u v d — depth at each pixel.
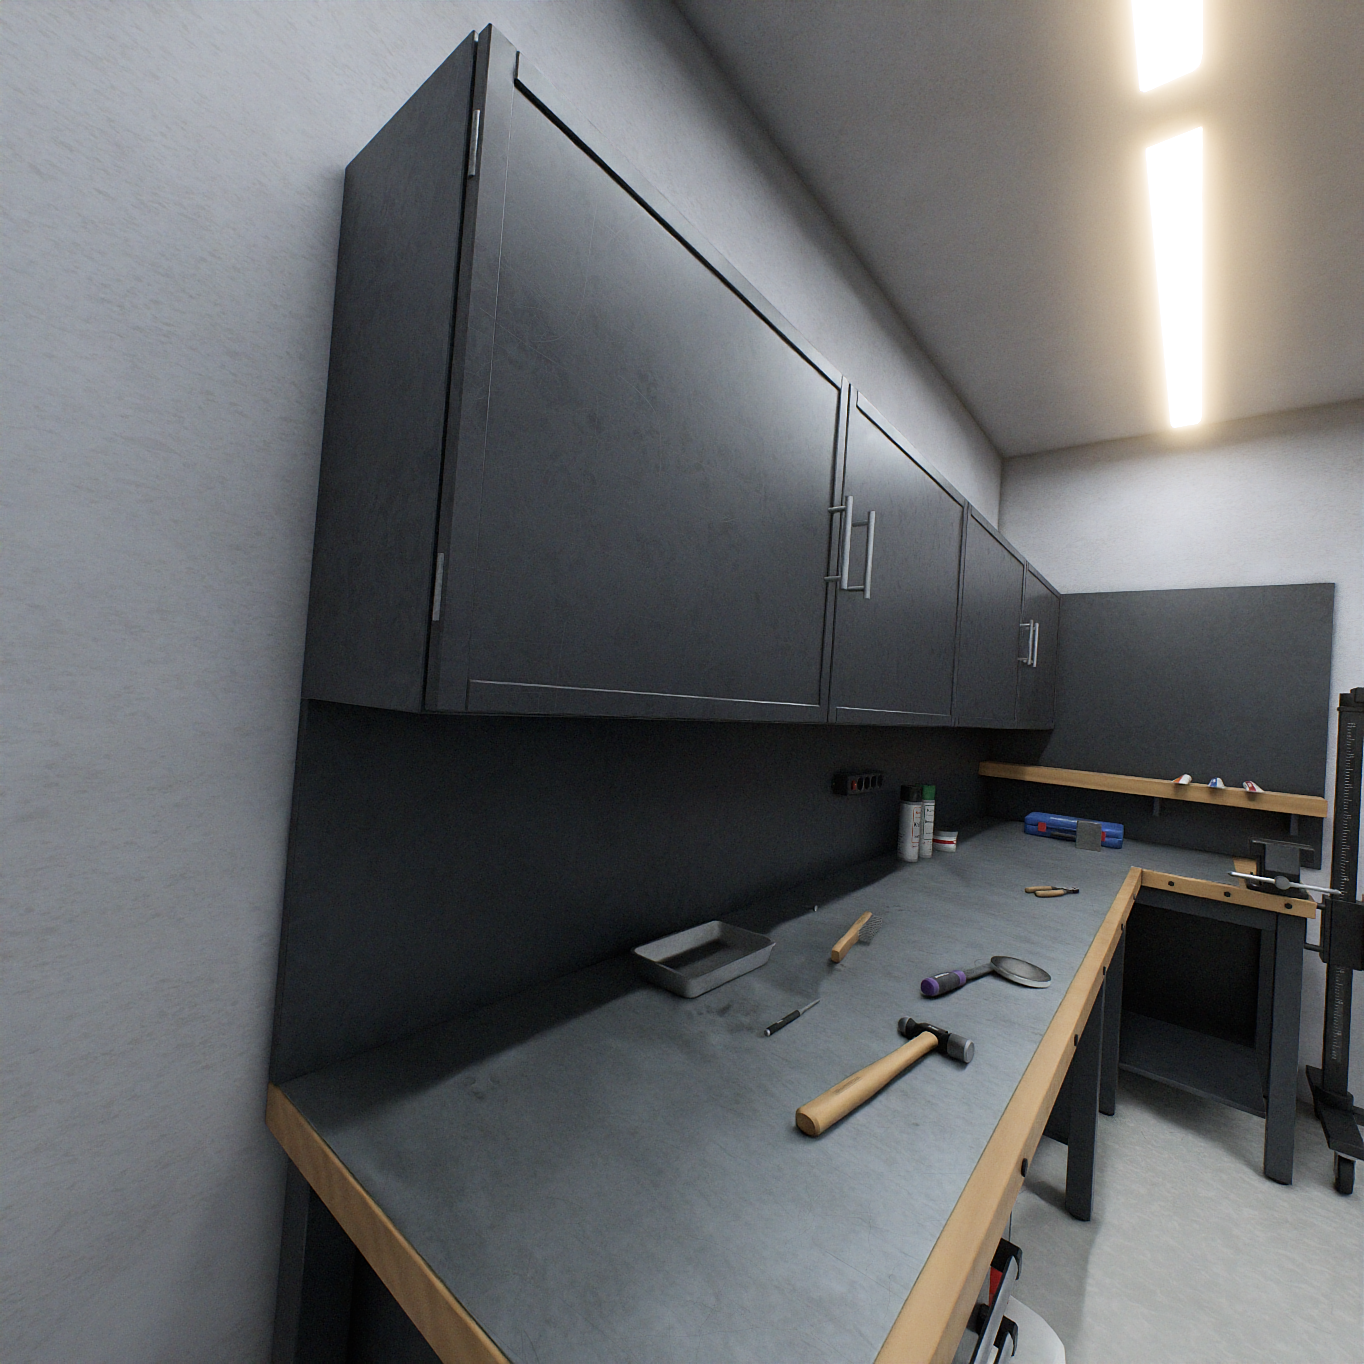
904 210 1.634
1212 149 1.403
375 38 0.776
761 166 1.427
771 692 0.997
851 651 1.217
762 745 1.482
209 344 0.661
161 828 0.647
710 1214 0.581
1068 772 2.717
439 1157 0.627
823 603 1.120
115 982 0.624
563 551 0.665
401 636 0.596
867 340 1.891
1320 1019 2.339
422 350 0.605
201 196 0.651
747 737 1.432
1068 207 1.588
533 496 0.633
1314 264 1.720
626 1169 0.628
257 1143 0.726
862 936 1.284
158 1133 0.655
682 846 1.266
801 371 1.028
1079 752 2.846
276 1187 0.743
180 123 0.636
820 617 1.113
